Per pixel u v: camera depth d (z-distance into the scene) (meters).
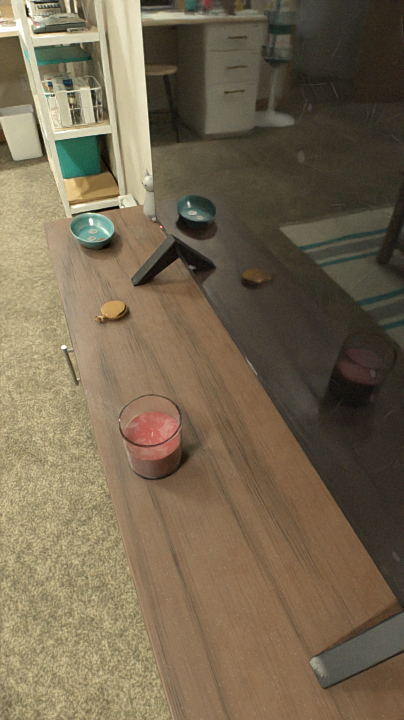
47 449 1.189
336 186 0.309
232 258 0.542
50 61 1.814
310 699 0.378
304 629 0.420
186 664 0.399
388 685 0.384
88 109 1.780
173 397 0.633
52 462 1.160
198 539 0.486
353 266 0.317
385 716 0.367
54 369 1.405
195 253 0.685
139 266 0.876
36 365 1.418
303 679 0.389
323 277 0.359
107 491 1.102
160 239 0.953
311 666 0.396
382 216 0.274
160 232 0.975
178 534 0.490
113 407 0.619
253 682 0.388
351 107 0.270
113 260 0.892
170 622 0.425
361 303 0.320
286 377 0.486
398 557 0.363
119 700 0.789
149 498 0.521
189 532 0.491
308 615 0.429
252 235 0.468
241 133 0.424
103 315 0.750
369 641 0.370
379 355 0.317
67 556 0.984
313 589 0.447
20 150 2.670
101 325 0.746
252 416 0.609
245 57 0.374
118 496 0.522
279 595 0.443
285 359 0.475
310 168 0.333
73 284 0.832
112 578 0.951
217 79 0.439
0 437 1.216
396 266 0.275
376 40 0.234
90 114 1.798
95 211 2.195
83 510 1.065
